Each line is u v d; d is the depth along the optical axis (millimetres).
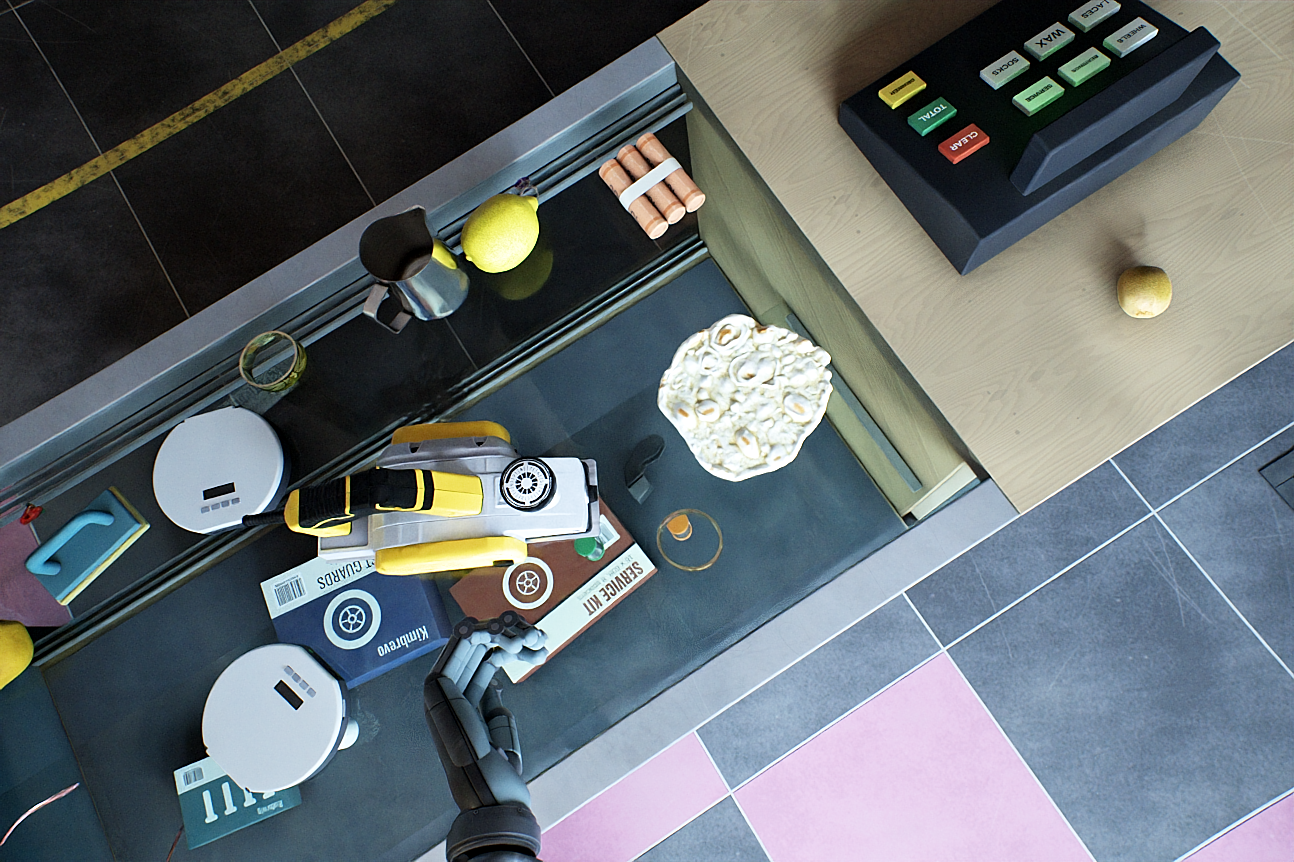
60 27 2333
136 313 2120
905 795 1713
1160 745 1695
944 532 896
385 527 871
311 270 1034
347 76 2226
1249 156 962
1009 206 884
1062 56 939
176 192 2190
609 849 1739
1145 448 1829
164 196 2190
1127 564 1778
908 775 1721
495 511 867
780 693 1778
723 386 946
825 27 1049
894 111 958
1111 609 1760
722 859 1716
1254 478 1796
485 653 771
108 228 2182
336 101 2212
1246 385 1841
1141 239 951
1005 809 1692
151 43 2301
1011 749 1716
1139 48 922
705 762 1760
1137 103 824
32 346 2122
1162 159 970
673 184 993
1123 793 1682
